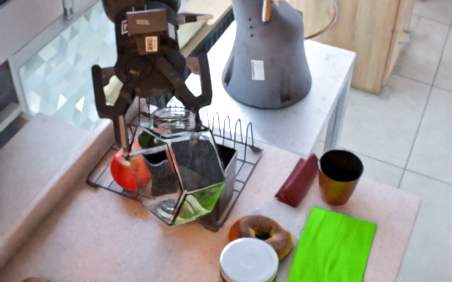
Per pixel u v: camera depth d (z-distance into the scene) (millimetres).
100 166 1126
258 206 1059
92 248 989
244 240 891
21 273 948
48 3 850
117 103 663
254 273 849
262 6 1374
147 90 674
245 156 1119
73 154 1079
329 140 1891
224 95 1539
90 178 1104
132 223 1029
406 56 2906
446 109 2617
